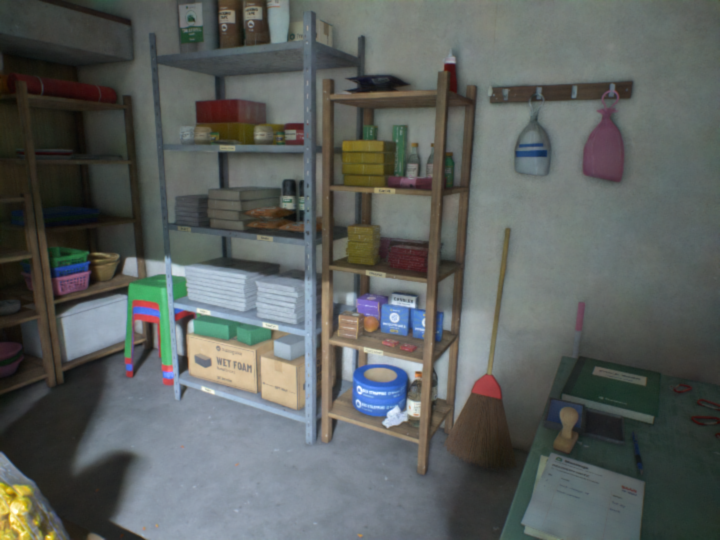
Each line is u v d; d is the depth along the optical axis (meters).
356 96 1.916
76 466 2.114
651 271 1.909
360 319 2.211
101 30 2.785
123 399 2.695
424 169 2.260
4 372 2.714
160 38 2.858
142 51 2.943
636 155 1.859
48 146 3.148
